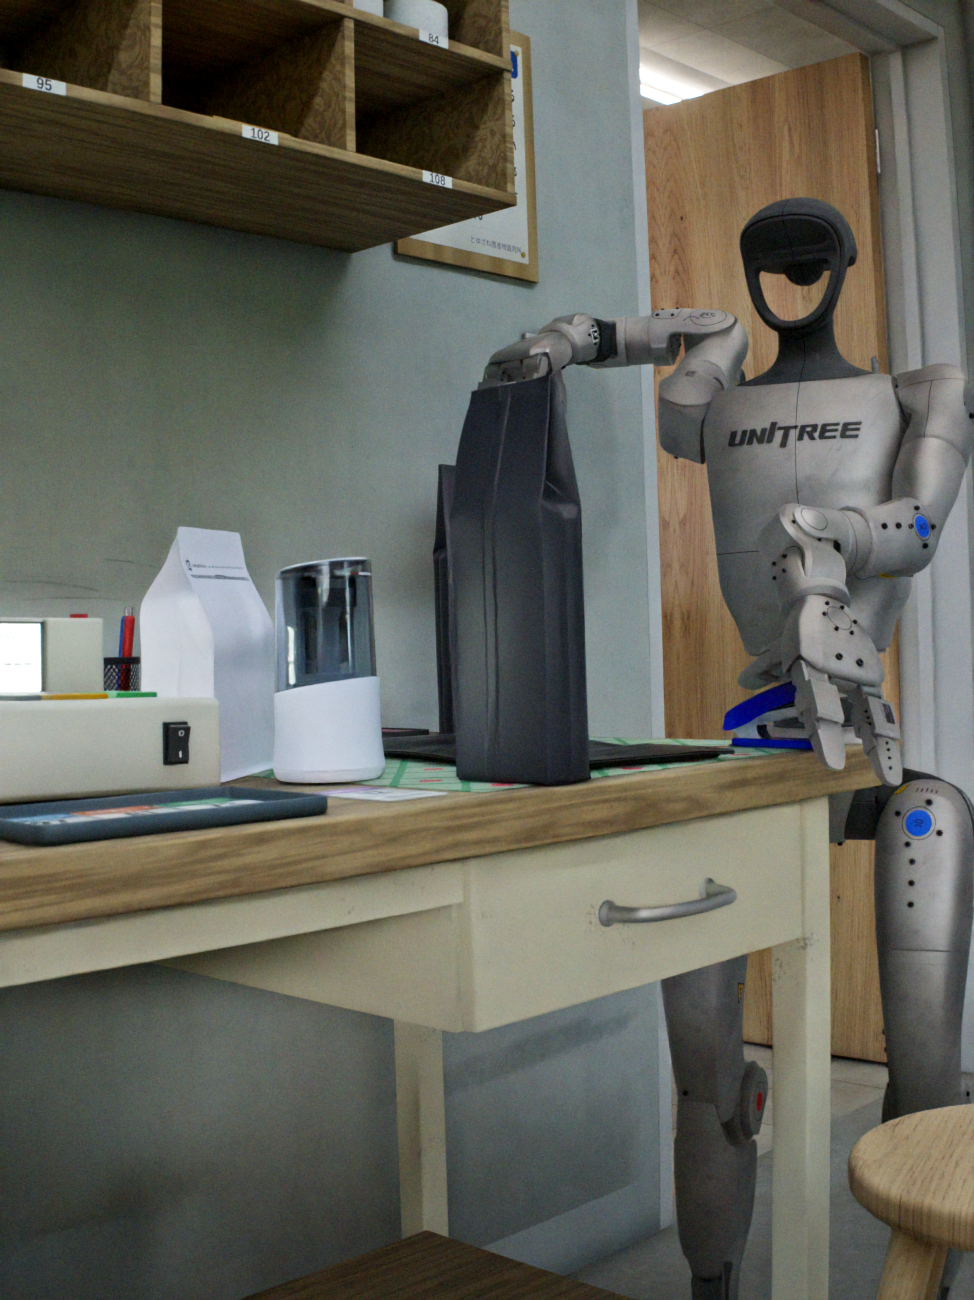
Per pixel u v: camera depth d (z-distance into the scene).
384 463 1.814
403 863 0.962
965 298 2.894
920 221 2.915
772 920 1.331
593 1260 2.059
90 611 1.527
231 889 0.868
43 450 1.491
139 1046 1.554
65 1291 1.478
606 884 1.171
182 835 0.855
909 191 2.916
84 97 1.228
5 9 1.369
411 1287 1.558
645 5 4.331
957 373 1.501
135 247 1.569
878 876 1.503
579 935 1.147
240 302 1.666
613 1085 2.093
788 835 1.350
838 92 2.977
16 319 1.470
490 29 1.606
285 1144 1.686
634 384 2.152
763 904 1.321
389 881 1.021
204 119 1.315
